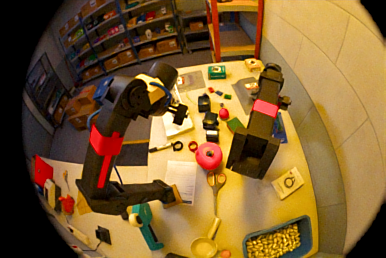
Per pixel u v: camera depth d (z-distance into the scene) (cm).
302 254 28.4
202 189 60.4
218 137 69.7
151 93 24.9
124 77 21.7
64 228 32.2
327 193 41.8
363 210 16.3
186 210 55.3
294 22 50.0
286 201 52.9
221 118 80.4
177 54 288.2
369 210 12.9
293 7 44.9
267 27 80.2
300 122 66.8
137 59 273.4
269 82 35.9
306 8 36.7
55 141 190.9
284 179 56.8
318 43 39.8
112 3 170.5
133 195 30.6
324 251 26.4
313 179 54.6
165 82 28.6
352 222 19.3
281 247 38.1
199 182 62.3
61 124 208.7
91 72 268.3
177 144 73.7
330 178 41.6
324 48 37.4
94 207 16.8
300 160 62.7
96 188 18.9
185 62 266.7
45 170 50.2
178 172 65.4
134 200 31.3
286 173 58.2
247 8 74.7
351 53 24.3
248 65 99.5
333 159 41.0
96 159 18.8
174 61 273.2
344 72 30.7
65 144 184.3
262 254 37.7
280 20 61.5
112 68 273.6
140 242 44.8
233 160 30.3
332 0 19.8
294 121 73.2
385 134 14.2
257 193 57.1
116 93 20.6
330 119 42.9
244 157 29.1
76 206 50.2
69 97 264.7
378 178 14.3
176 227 50.7
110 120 20.0
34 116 118.4
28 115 90.8
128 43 248.8
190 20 254.7
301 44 51.6
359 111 26.6
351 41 22.0
